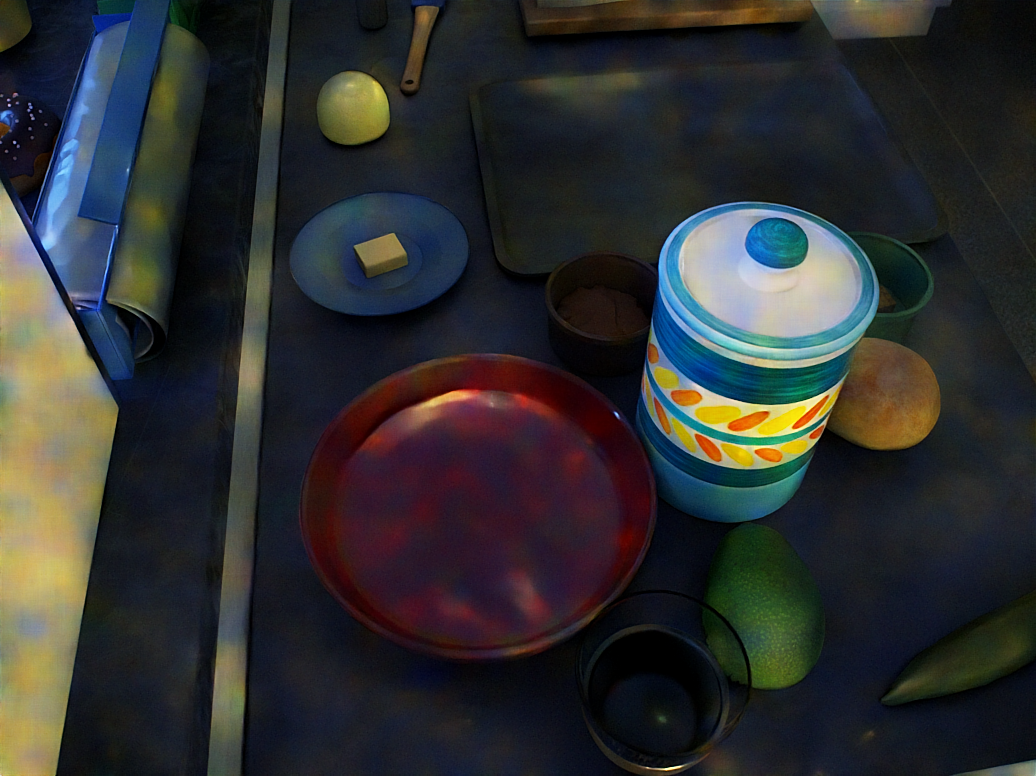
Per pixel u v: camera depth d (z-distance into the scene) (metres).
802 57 0.939
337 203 0.797
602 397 0.631
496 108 0.906
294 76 0.946
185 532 0.507
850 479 0.647
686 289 0.517
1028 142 2.342
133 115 0.535
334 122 0.852
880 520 0.627
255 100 0.766
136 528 0.508
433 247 0.773
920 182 0.819
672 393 0.558
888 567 0.605
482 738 0.538
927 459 0.657
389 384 0.642
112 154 0.509
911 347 0.721
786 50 0.975
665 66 0.928
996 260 2.077
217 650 0.510
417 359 0.714
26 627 0.409
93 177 0.493
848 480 0.646
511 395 0.668
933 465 0.654
